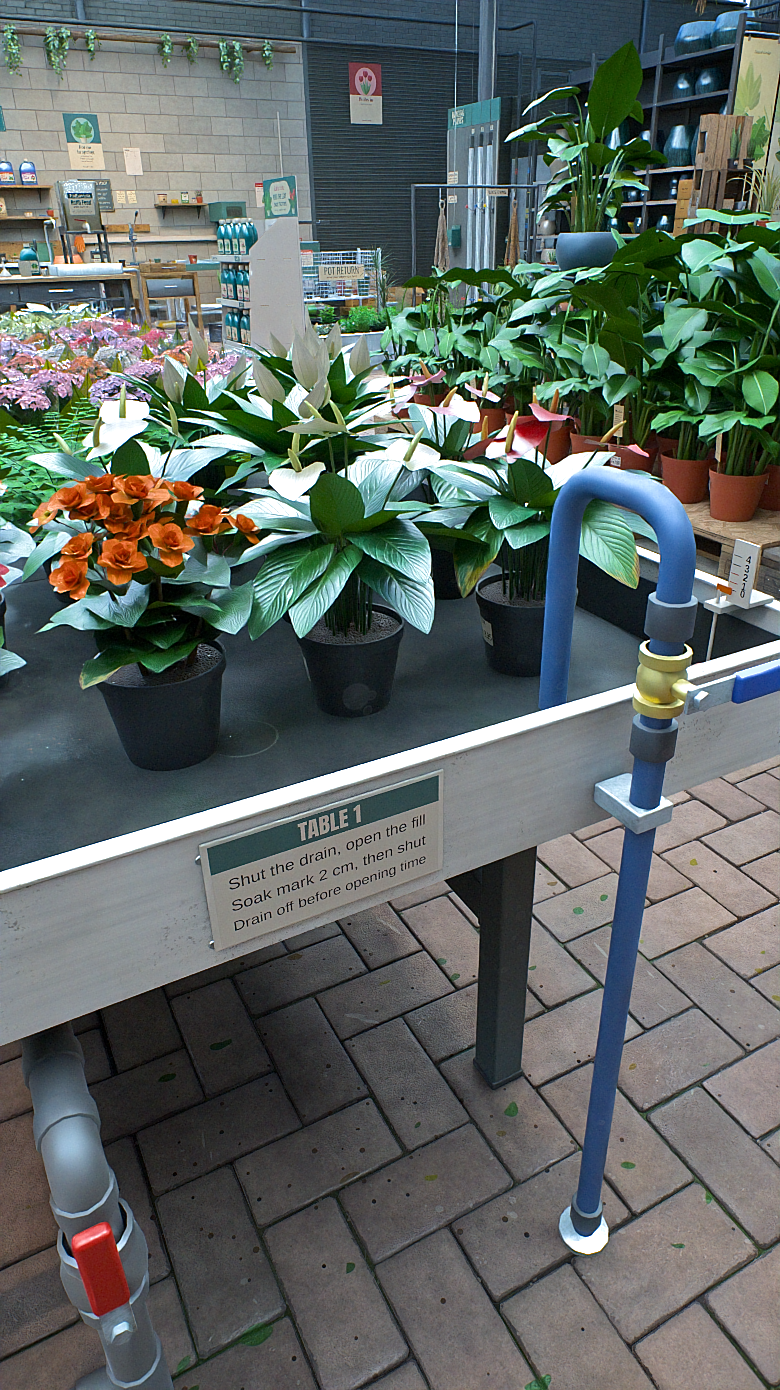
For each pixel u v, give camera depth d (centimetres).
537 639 100.3
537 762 74.1
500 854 76.7
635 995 138.8
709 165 889.2
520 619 98.8
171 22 1089.4
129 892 59.9
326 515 86.7
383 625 96.0
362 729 93.3
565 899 159.1
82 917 58.9
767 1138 116.7
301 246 1196.0
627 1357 94.2
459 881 118.4
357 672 92.0
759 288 255.6
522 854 105.5
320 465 83.1
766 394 234.2
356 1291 100.7
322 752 89.3
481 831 74.3
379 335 780.2
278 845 64.0
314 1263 103.5
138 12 1069.7
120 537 74.9
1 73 1024.3
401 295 1285.0
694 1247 104.3
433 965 145.3
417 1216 108.2
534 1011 136.4
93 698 100.9
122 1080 126.7
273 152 1195.1
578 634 114.1
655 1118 119.5
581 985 141.0
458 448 119.8
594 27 1343.7
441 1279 101.6
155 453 108.2
